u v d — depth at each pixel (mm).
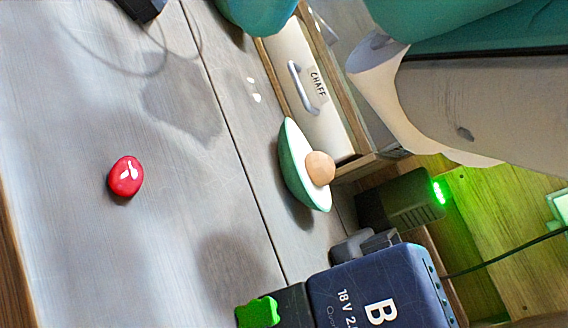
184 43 344
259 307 240
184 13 374
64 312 157
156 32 311
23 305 150
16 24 197
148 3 278
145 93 265
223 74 386
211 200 278
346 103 454
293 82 450
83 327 161
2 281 155
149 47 293
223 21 447
